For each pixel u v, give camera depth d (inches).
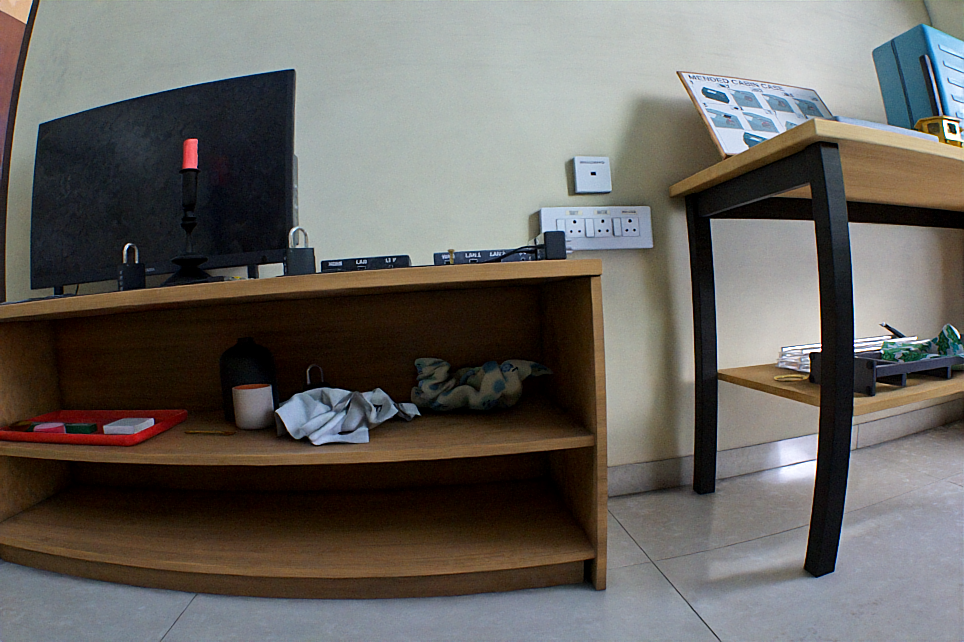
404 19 49.49
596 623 30.10
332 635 29.74
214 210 43.05
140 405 47.70
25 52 45.60
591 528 35.43
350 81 49.34
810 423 54.34
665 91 51.76
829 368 30.23
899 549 30.36
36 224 41.40
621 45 51.25
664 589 33.11
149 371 47.69
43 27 45.64
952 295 55.96
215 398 48.34
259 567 32.79
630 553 39.39
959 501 34.31
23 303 30.00
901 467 45.91
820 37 53.16
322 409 37.61
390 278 32.08
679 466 52.86
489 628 30.60
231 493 47.89
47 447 31.85
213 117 42.69
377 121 49.71
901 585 25.83
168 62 47.61
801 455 54.11
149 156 42.31
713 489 49.82
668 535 41.71
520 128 50.77
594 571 34.69
